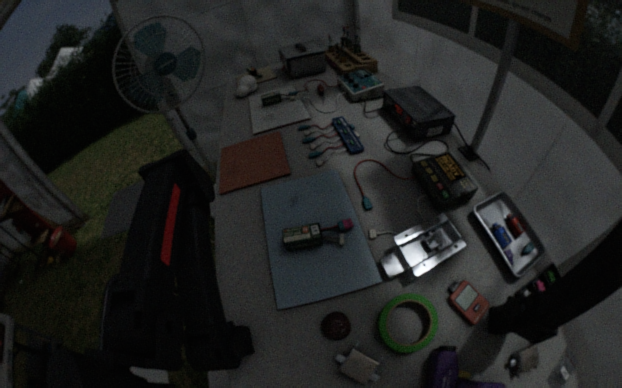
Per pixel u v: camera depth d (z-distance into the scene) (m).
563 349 0.184
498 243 0.378
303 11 0.999
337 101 0.780
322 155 0.619
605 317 0.143
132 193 1.760
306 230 0.425
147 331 0.129
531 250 0.331
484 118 0.456
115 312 0.135
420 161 0.512
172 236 0.234
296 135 0.691
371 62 0.892
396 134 0.640
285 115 0.760
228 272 0.437
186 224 0.309
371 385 0.272
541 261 0.324
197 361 0.220
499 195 0.437
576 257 0.270
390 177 0.540
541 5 0.161
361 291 0.383
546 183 0.360
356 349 0.317
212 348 0.229
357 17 1.042
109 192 1.853
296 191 0.539
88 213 1.703
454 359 0.242
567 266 0.297
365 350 0.314
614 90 0.114
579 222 0.264
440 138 0.609
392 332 0.326
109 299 0.142
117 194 1.795
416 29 0.657
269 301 0.391
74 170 2.453
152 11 0.744
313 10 1.006
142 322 0.129
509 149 0.466
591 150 0.211
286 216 0.498
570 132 0.258
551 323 0.148
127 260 0.178
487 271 0.353
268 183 0.579
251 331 0.356
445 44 0.559
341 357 0.300
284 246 0.452
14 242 1.333
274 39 1.094
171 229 0.237
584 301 0.104
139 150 2.246
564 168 0.296
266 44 1.105
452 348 0.258
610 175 0.169
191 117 1.316
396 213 0.475
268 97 0.795
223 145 0.717
